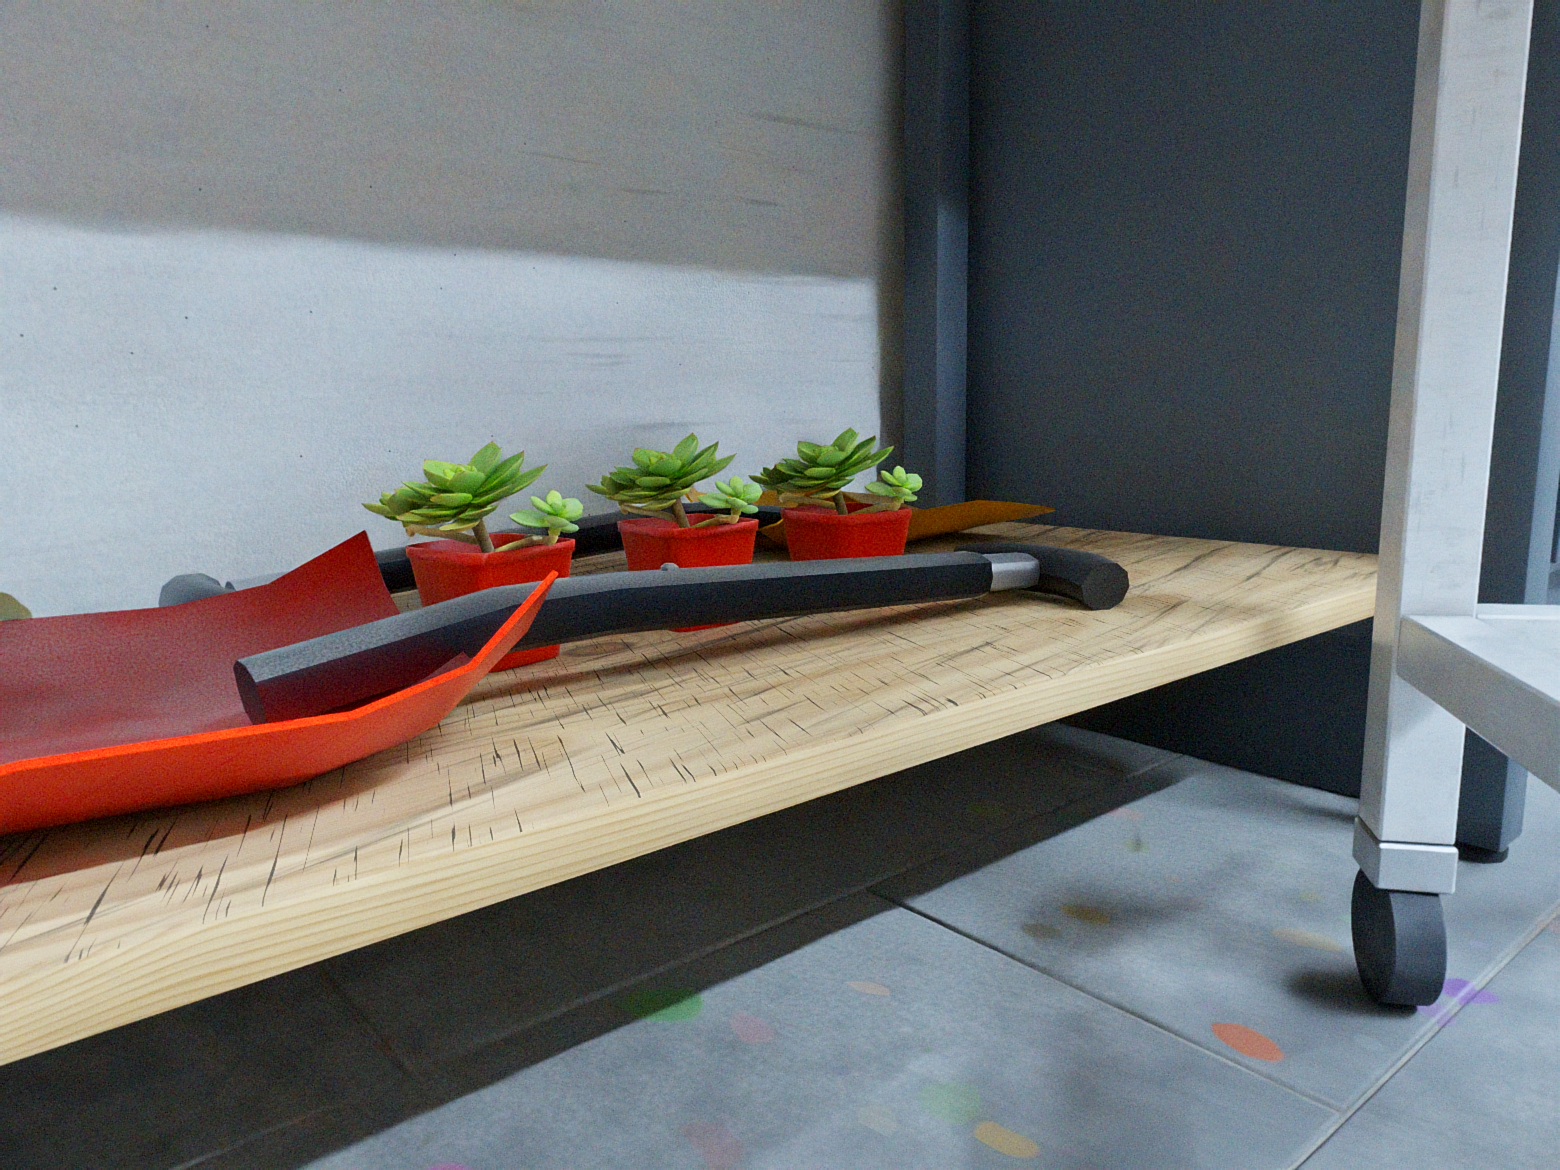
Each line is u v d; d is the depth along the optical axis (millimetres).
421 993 588
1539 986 574
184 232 687
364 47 742
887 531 608
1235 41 838
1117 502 969
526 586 424
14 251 633
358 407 768
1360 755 833
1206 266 879
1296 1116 476
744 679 463
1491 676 419
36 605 660
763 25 950
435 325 796
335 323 751
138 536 691
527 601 329
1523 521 674
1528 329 659
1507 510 680
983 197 1039
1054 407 1007
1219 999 566
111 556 682
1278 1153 453
